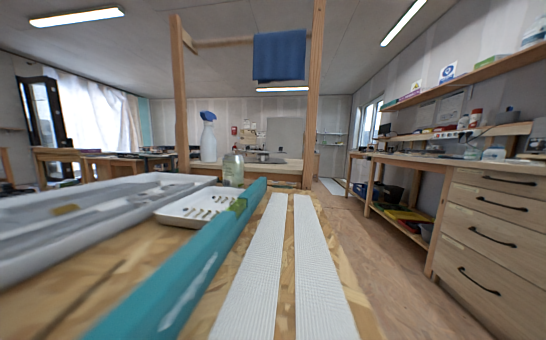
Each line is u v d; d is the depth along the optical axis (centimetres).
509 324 57.8
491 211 64.7
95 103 315.8
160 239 18.4
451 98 132.5
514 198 58.3
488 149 72.2
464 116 114.0
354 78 280.4
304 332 9.6
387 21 154.2
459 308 75.5
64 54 234.8
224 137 434.3
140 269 14.0
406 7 138.5
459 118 125.2
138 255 15.7
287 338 9.3
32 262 12.6
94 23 170.5
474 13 118.6
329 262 15.6
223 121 427.5
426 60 160.5
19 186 240.6
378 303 76.5
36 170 182.8
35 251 12.7
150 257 15.5
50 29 182.2
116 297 11.4
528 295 53.7
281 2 138.0
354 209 195.6
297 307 11.1
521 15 93.4
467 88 120.7
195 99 432.3
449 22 138.0
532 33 80.9
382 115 235.5
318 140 390.1
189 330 9.5
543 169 50.3
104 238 17.6
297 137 196.6
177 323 9.0
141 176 43.5
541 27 78.7
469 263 71.5
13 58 235.4
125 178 39.3
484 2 112.6
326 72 261.9
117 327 6.4
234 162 36.4
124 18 162.1
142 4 144.9
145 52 222.2
